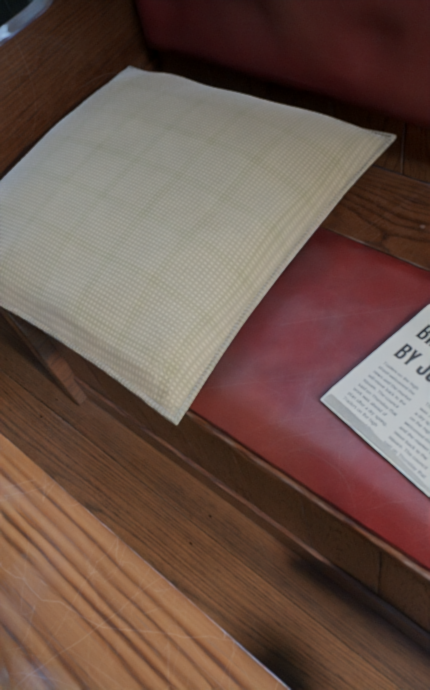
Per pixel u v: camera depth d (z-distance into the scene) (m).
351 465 0.584
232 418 0.654
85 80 0.907
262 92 0.894
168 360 0.582
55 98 0.881
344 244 0.734
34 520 0.315
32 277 0.670
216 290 0.610
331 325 0.676
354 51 0.696
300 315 0.692
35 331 1.055
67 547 0.304
